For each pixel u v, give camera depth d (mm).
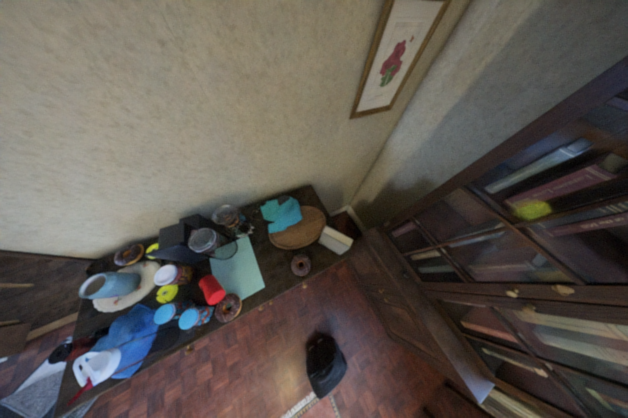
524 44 440
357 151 939
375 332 1301
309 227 804
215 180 627
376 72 540
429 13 451
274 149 633
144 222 640
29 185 378
